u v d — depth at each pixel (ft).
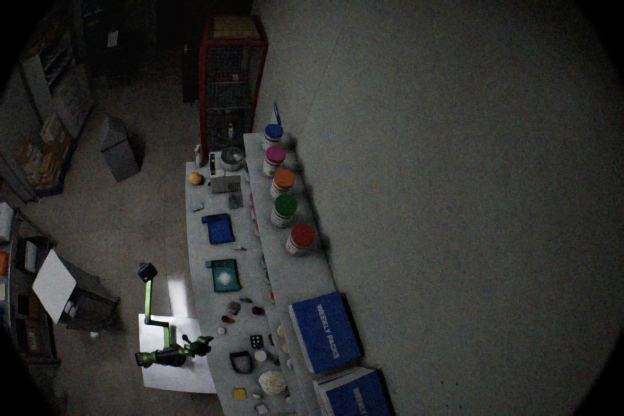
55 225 5.623
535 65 0.628
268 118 5.311
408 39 1.365
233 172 5.379
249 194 4.388
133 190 7.783
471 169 1.152
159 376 3.568
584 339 0.420
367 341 2.313
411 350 1.673
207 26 4.808
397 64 1.536
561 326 0.583
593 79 0.345
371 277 2.195
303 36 3.037
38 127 5.003
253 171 3.397
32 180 4.740
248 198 4.341
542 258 0.758
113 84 10.026
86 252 5.919
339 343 2.300
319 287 2.850
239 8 7.386
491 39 0.804
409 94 1.500
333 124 2.574
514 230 0.921
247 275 5.022
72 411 2.406
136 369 4.846
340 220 2.666
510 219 0.943
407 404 1.648
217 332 4.199
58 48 4.267
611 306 0.315
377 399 1.811
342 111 2.366
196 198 5.509
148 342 3.886
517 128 0.835
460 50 1.020
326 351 2.219
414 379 1.606
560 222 0.666
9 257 2.307
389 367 1.947
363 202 2.220
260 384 3.666
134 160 7.597
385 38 1.575
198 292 4.480
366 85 1.933
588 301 0.462
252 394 3.721
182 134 9.808
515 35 0.659
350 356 2.251
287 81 3.868
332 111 2.557
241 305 4.653
